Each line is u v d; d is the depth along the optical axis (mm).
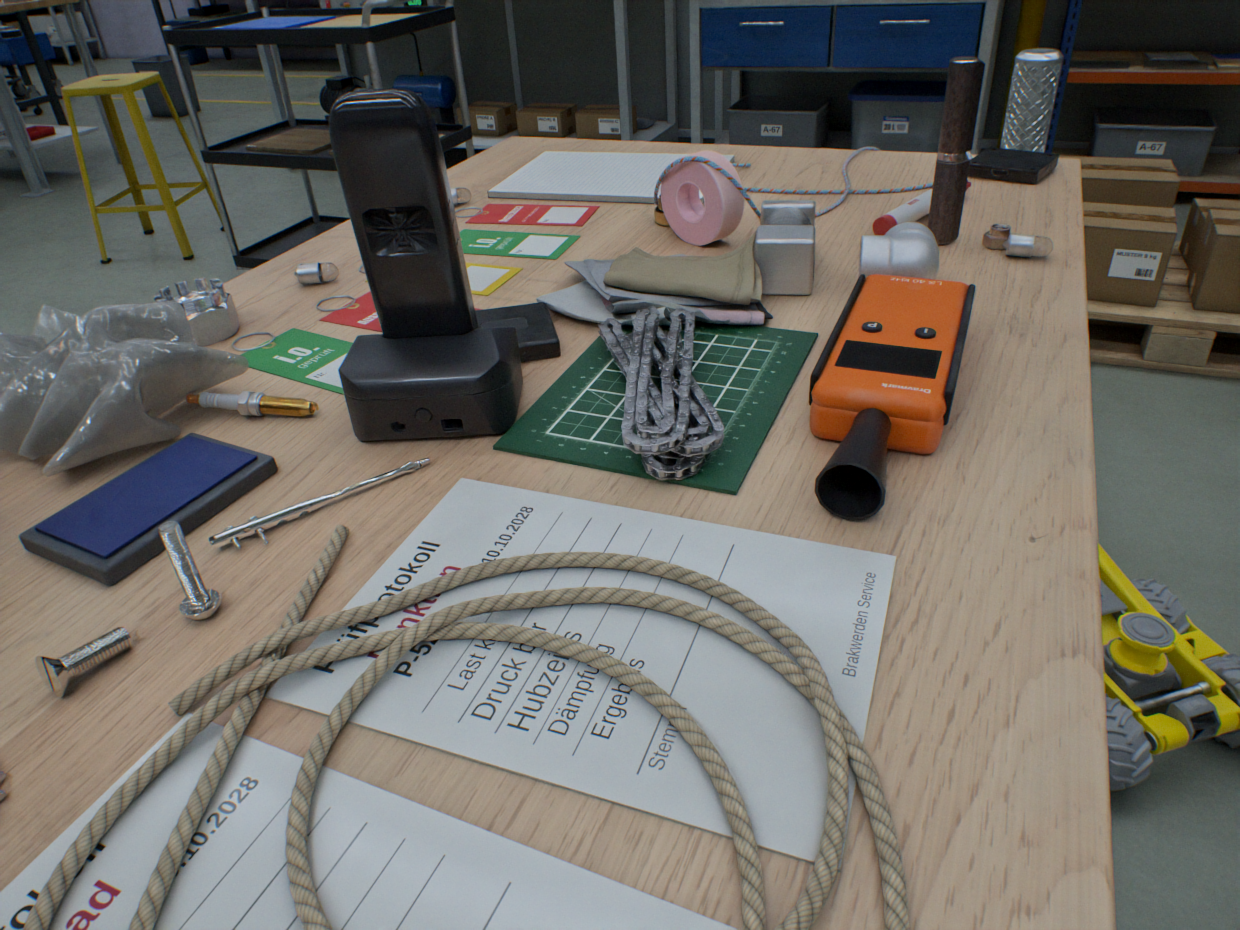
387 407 456
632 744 297
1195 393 2176
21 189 4634
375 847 270
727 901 250
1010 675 313
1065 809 268
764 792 278
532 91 4550
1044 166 780
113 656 350
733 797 270
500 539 396
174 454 456
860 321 492
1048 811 268
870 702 307
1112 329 2494
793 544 380
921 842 262
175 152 5142
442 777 292
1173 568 1654
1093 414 2124
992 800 272
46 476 468
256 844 274
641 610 351
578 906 251
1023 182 780
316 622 343
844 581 358
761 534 387
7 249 3773
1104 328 2502
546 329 556
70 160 5138
